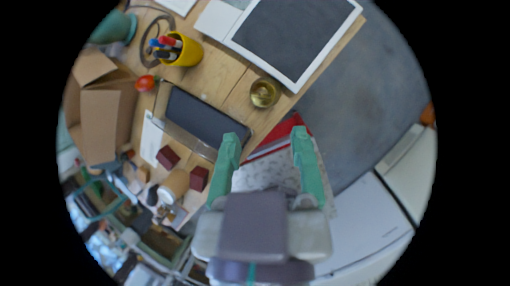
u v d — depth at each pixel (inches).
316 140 46.84
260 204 2.60
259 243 2.02
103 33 8.70
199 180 17.53
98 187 69.38
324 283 29.48
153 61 14.29
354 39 30.51
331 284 29.71
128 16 11.33
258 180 26.58
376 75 32.86
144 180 22.44
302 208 3.54
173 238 87.60
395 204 26.87
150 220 67.23
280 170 24.72
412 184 23.66
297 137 5.92
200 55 12.60
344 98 39.10
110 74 11.96
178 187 18.31
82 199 65.10
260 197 2.72
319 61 9.77
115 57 14.93
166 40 8.33
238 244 2.07
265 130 15.18
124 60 15.12
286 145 24.12
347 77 36.24
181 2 10.67
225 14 9.57
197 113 15.85
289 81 11.03
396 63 28.43
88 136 11.20
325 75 37.94
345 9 7.12
